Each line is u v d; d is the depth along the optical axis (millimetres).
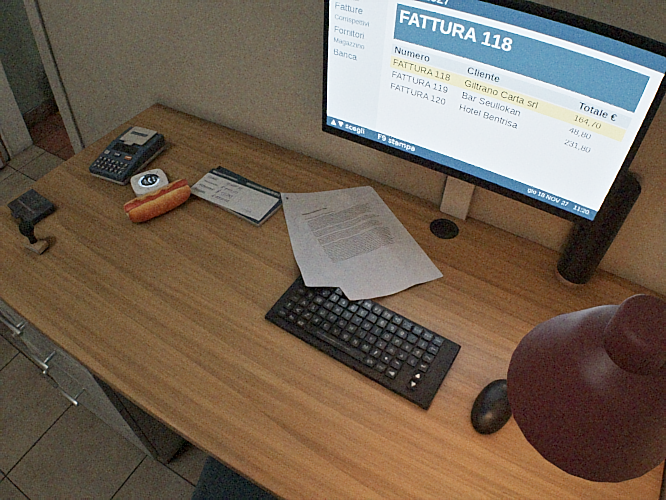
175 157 1165
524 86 666
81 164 1138
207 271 915
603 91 610
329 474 661
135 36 1216
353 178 1129
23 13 2252
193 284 891
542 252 985
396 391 749
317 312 844
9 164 2333
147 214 982
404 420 723
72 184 1083
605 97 614
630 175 772
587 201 728
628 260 913
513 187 784
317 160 1173
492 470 669
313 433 703
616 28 556
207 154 1177
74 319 821
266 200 1049
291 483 649
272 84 1095
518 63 649
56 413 1430
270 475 656
